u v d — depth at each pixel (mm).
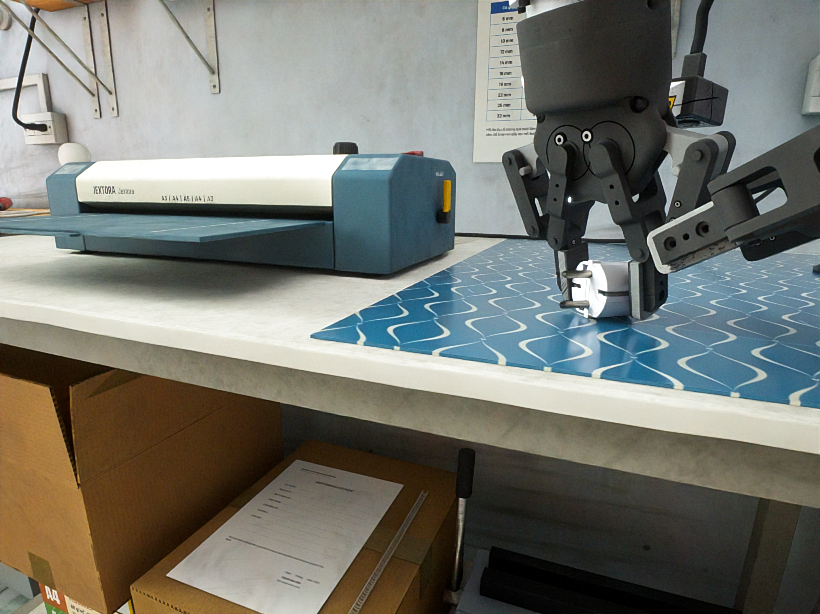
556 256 324
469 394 223
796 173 159
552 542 949
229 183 470
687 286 408
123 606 672
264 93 957
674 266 225
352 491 784
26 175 1287
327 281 427
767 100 663
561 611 627
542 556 965
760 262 548
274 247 468
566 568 680
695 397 196
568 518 924
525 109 783
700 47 293
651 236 234
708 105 290
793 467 206
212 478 766
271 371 303
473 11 779
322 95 911
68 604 727
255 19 927
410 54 833
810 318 310
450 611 820
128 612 671
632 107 239
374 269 433
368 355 243
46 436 556
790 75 647
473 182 844
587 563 931
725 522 816
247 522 708
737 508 804
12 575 952
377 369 237
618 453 233
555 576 675
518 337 266
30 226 382
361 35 857
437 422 267
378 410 280
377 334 270
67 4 1072
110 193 535
